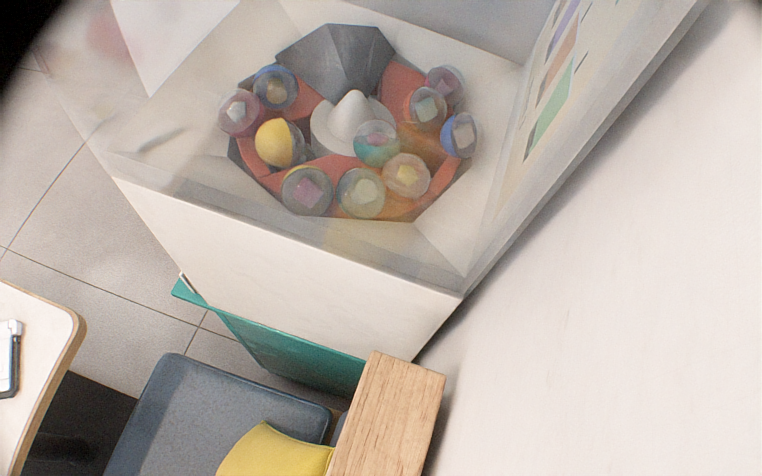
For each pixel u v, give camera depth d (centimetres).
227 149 39.4
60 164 138.1
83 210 133.5
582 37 23.0
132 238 133.5
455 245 37.6
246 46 43.8
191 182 34.2
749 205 10.3
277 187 39.0
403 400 33.8
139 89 157.0
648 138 17.5
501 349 28.2
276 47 45.3
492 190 37.7
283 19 46.1
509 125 41.8
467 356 37.1
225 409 77.9
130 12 64.6
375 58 46.1
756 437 7.9
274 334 74.0
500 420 23.6
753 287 9.4
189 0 60.4
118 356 119.0
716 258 11.1
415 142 45.7
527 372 22.3
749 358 8.9
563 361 18.6
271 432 67.9
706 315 10.8
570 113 20.6
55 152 139.4
